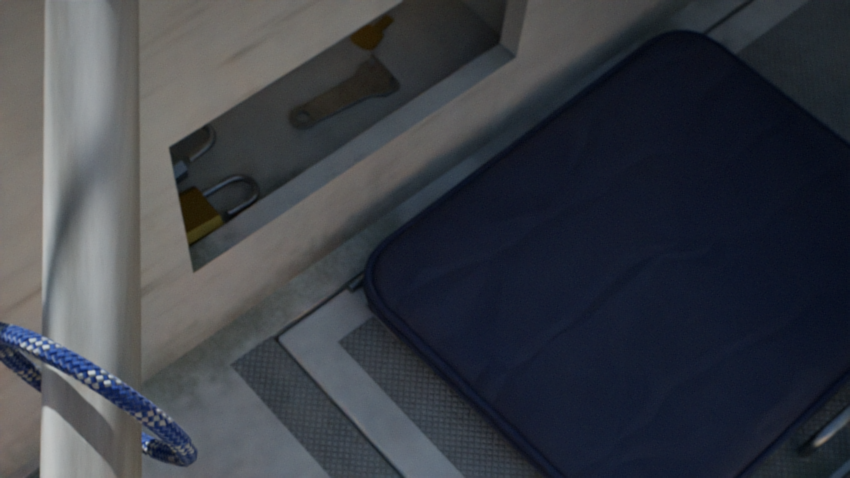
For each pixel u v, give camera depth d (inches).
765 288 30.19
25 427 27.85
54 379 14.39
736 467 28.46
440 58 32.44
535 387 28.87
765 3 36.38
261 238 28.88
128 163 14.72
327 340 30.87
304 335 30.91
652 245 30.49
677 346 29.30
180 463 15.59
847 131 34.37
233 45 22.63
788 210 31.28
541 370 29.04
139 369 15.18
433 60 32.40
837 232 31.08
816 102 34.78
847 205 31.51
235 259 28.77
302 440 29.65
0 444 27.64
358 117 31.49
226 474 29.19
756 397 28.95
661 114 32.51
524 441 28.70
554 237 30.59
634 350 29.19
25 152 20.87
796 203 31.41
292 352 30.74
